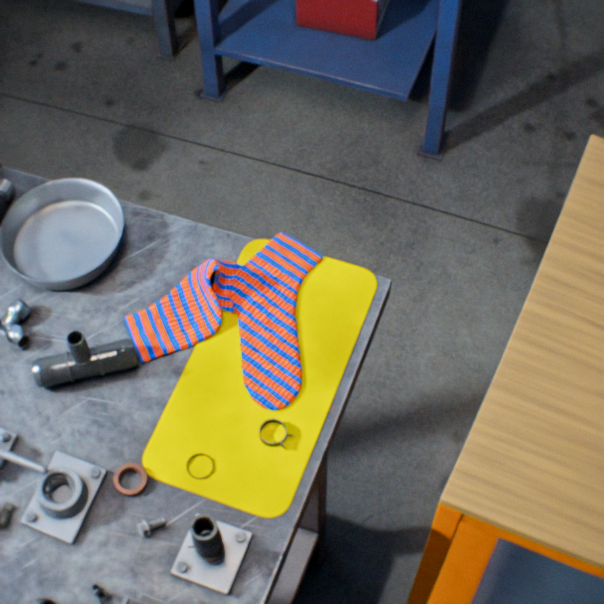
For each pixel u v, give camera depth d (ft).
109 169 7.852
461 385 6.780
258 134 8.030
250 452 3.325
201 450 3.330
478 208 7.604
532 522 3.173
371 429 6.611
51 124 8.138
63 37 8.735
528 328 3.575
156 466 3.298
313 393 3.444
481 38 8.658
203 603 3.044
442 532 3.460
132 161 7.892
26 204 3.813
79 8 8.955
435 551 3.645
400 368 6.858
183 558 3.099
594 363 3.493
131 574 3.095
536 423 3.369
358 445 6.549
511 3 8.935
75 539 3.155
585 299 3.641
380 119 8.110
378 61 7.655
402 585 6.022
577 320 3.591
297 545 5.591
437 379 6.808
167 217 3.867
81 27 8.803
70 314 3.630
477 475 3.269
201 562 3.092
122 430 3.375
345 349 3.537
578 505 3.200
